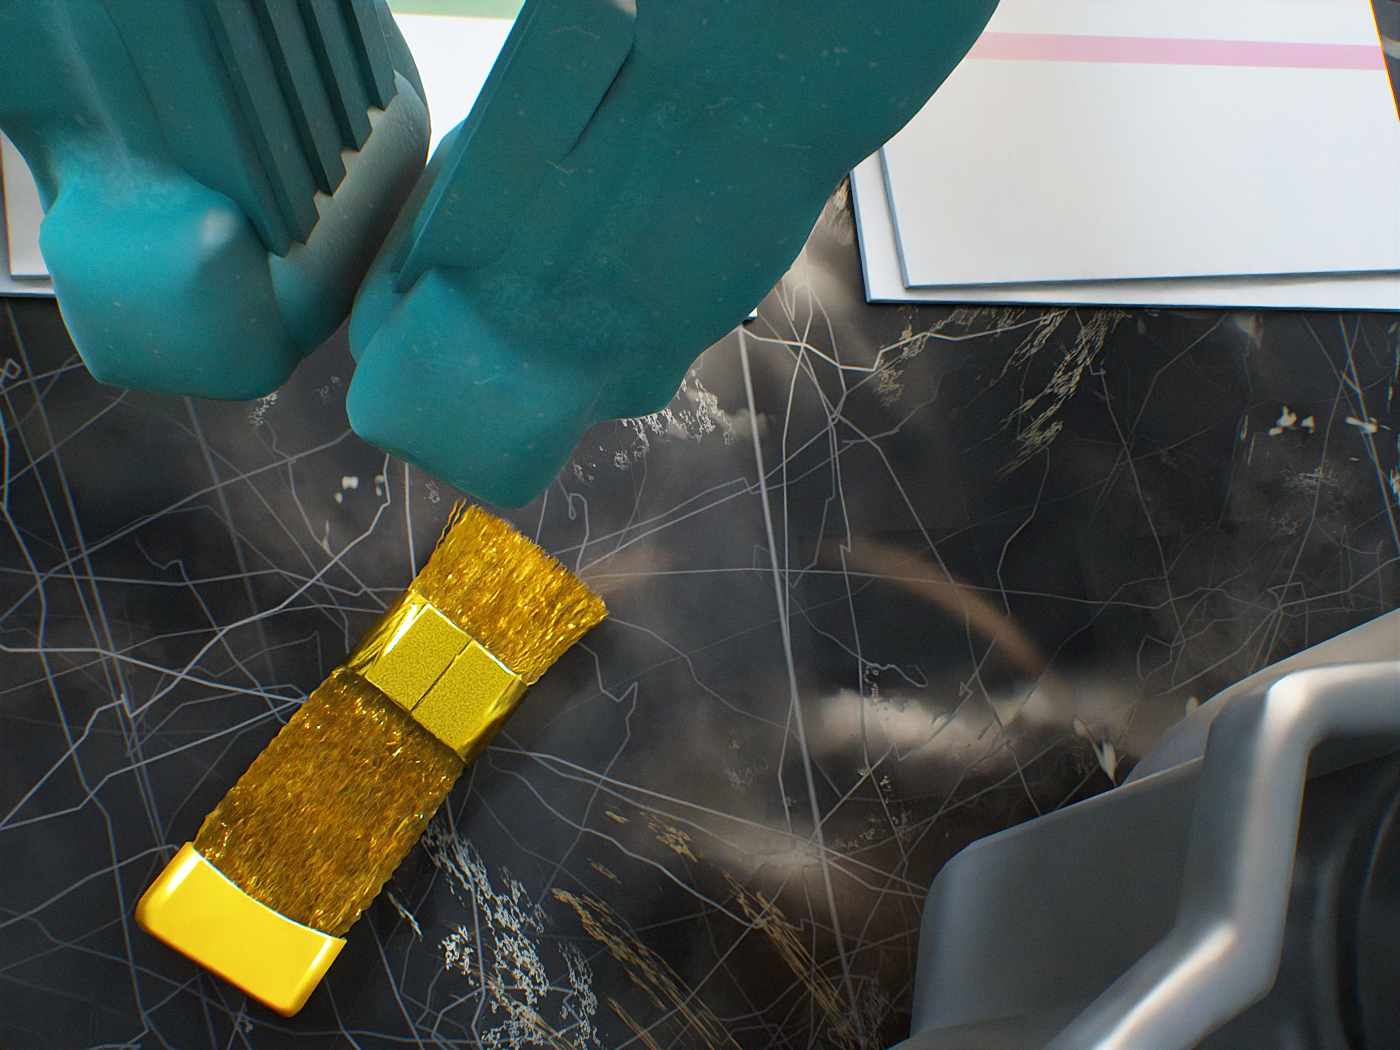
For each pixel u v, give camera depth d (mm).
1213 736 122
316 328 113
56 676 180
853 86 88
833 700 214
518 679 193
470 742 190
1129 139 247
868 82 88
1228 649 238
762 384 220
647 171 97
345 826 185
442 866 191
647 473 211
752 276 102
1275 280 254
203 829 179
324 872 182
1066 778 224
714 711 208
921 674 219
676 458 213
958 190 234
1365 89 268
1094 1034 109
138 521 187
